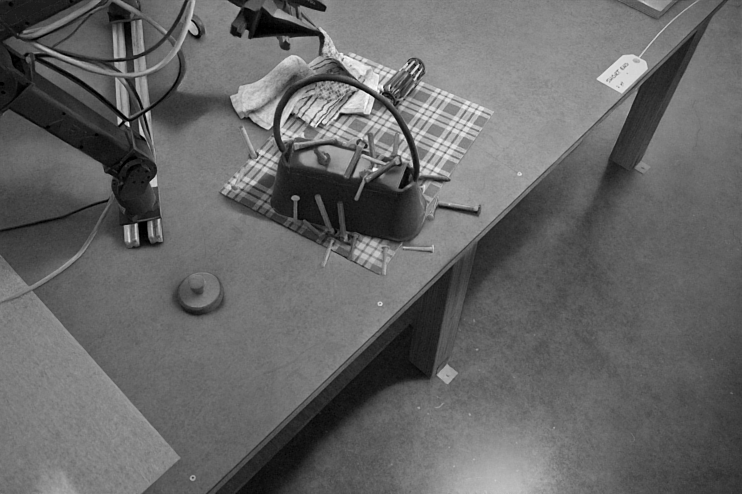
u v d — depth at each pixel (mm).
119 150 1033
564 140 1304
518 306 2128
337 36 1476
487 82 1396
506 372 2000
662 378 1993
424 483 1815
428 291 1653
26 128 1311
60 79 1391
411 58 1378
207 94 1369
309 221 1181
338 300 1098
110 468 940
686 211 2350
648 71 1419
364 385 1974
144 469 940
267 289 1108
